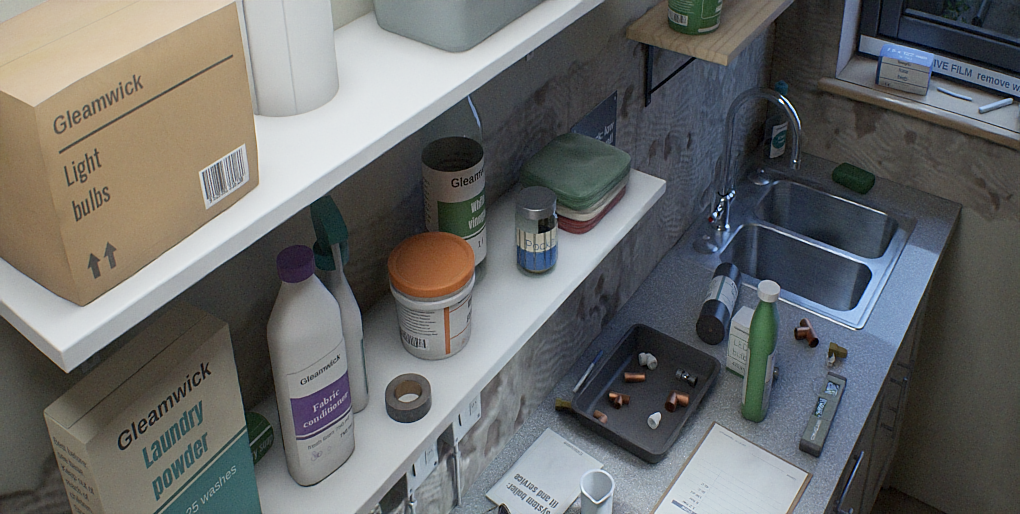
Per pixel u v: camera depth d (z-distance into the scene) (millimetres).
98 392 924
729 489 1829
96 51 770
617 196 1659
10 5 868
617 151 1657
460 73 1127
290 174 947
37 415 999
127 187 793
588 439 1948
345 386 1158
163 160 820
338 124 1030
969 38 2628
